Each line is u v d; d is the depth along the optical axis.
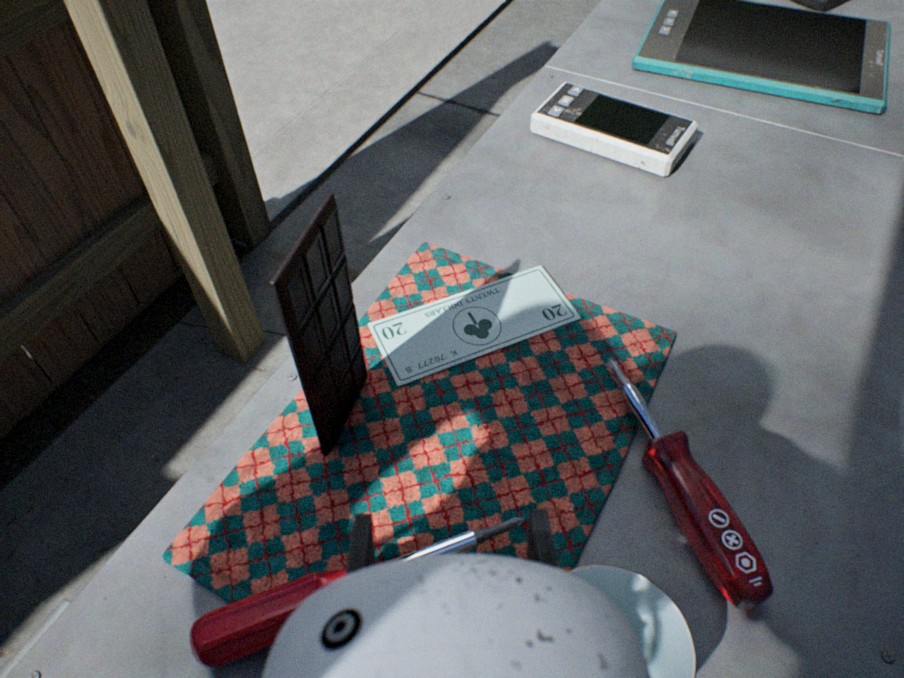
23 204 1.480
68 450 1.638
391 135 2.421
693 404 0.508
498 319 0.558
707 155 0.697
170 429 1.669
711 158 0.694
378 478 0.471
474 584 0.126
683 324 0.557
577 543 0.439
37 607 1.405
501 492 0.462
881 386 0.514
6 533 1.509
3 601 1.414
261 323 1.879
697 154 0.699
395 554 0.437
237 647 0.384
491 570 0.130
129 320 1.888
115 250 1.690
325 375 0.437
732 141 0.711
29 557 1.473
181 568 0.434
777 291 0.577
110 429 1.673
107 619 0.419
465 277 0.591
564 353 0.536
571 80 0.792
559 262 0.605
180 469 1.599
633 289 0.582
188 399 1.724
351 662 0.116
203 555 0.439
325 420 0.454
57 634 0.414
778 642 0.402
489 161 0.699
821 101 0.743
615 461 0.475
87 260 1.629
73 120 1.512
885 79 0.749
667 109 0.751
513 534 0.444
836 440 0.486
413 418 0.501
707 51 0.794
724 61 0.779
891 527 0.444
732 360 0.532
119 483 1.580
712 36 0.815
